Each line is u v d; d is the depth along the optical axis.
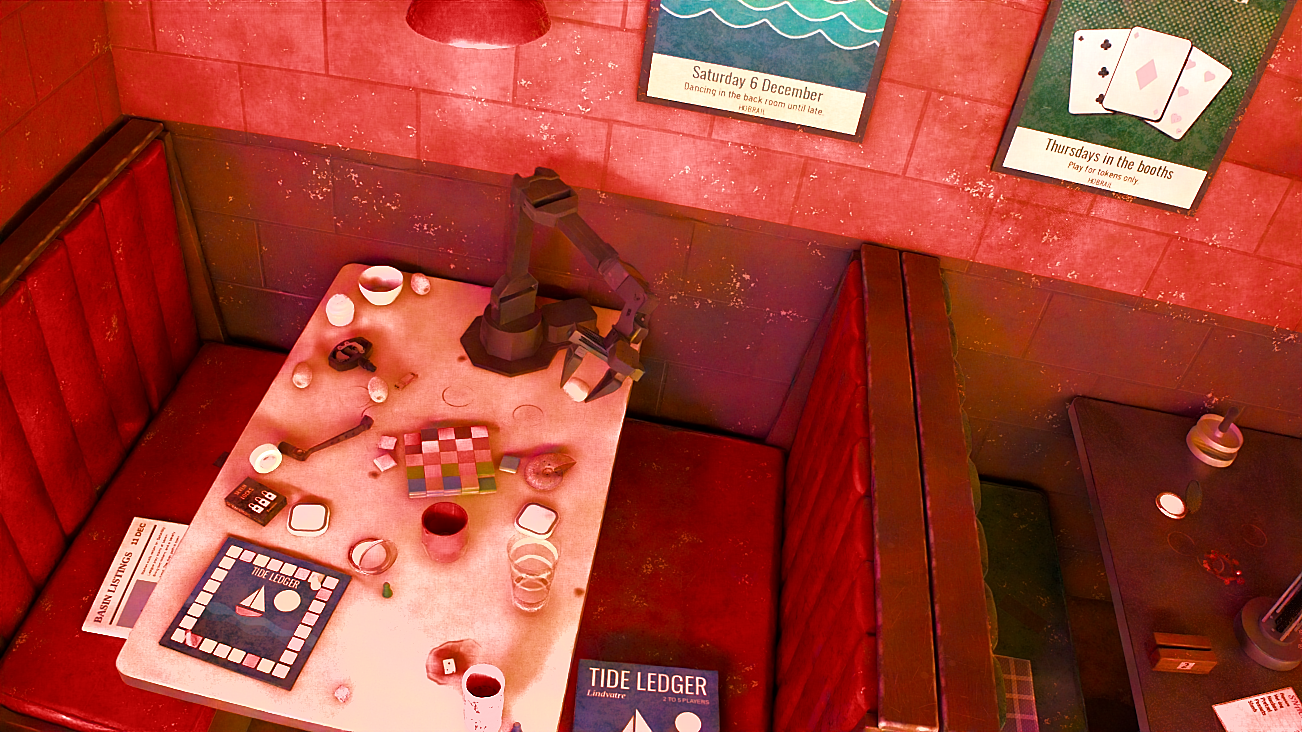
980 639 1.444
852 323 2.011
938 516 1.618
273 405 1.986
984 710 1.353
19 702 1.719
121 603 1.902
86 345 1.975
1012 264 2.199
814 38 1.905
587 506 1.921
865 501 1.653
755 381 2.494
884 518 1.598
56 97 1.904
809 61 1.936
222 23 2.009
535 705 1.591
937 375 1.888
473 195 2.232
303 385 2.018
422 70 2.045
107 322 2.045
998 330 2.318
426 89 2.073
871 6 1.851
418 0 1.647
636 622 2.097
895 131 2.028
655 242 2.264
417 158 2.183
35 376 1.804
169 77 2.102
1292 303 2.173
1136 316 2.249
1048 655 2.176
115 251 2.041
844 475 1.770
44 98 1.863
